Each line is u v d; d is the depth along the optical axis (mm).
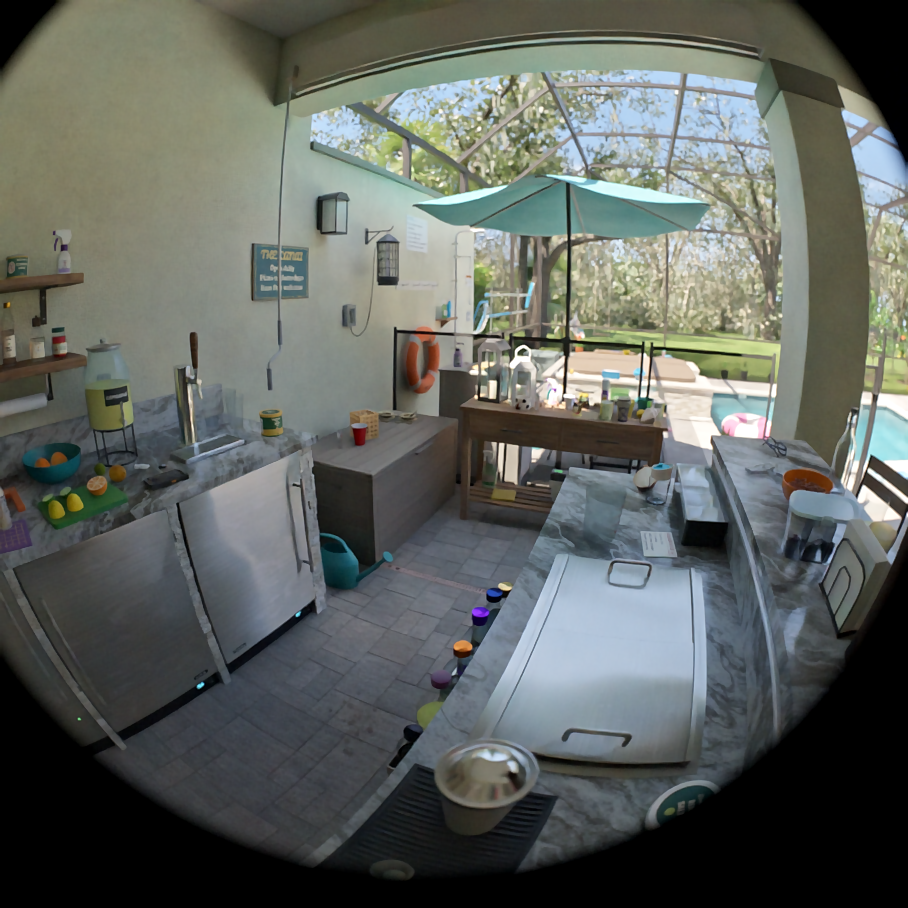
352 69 1831
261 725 1144
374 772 991
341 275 2950
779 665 334
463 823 248
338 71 1828
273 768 935
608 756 366
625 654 579
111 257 1465
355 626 1839
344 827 275
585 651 606
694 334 7844
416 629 1837
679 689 461
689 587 738
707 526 885
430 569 2351
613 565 843
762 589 530
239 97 1920
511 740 432
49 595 723
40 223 1113
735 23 1006
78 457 1154
